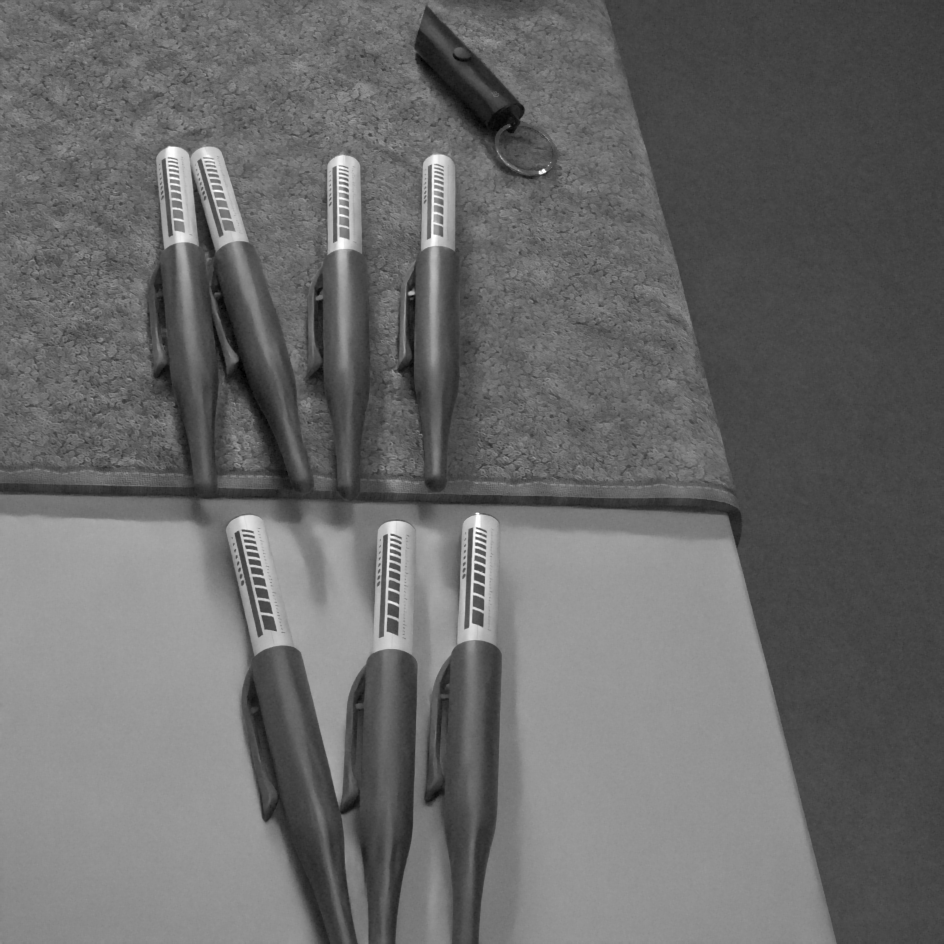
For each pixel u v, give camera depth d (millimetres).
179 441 692
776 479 1949
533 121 834
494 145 813
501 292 767
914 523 1946
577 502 711
